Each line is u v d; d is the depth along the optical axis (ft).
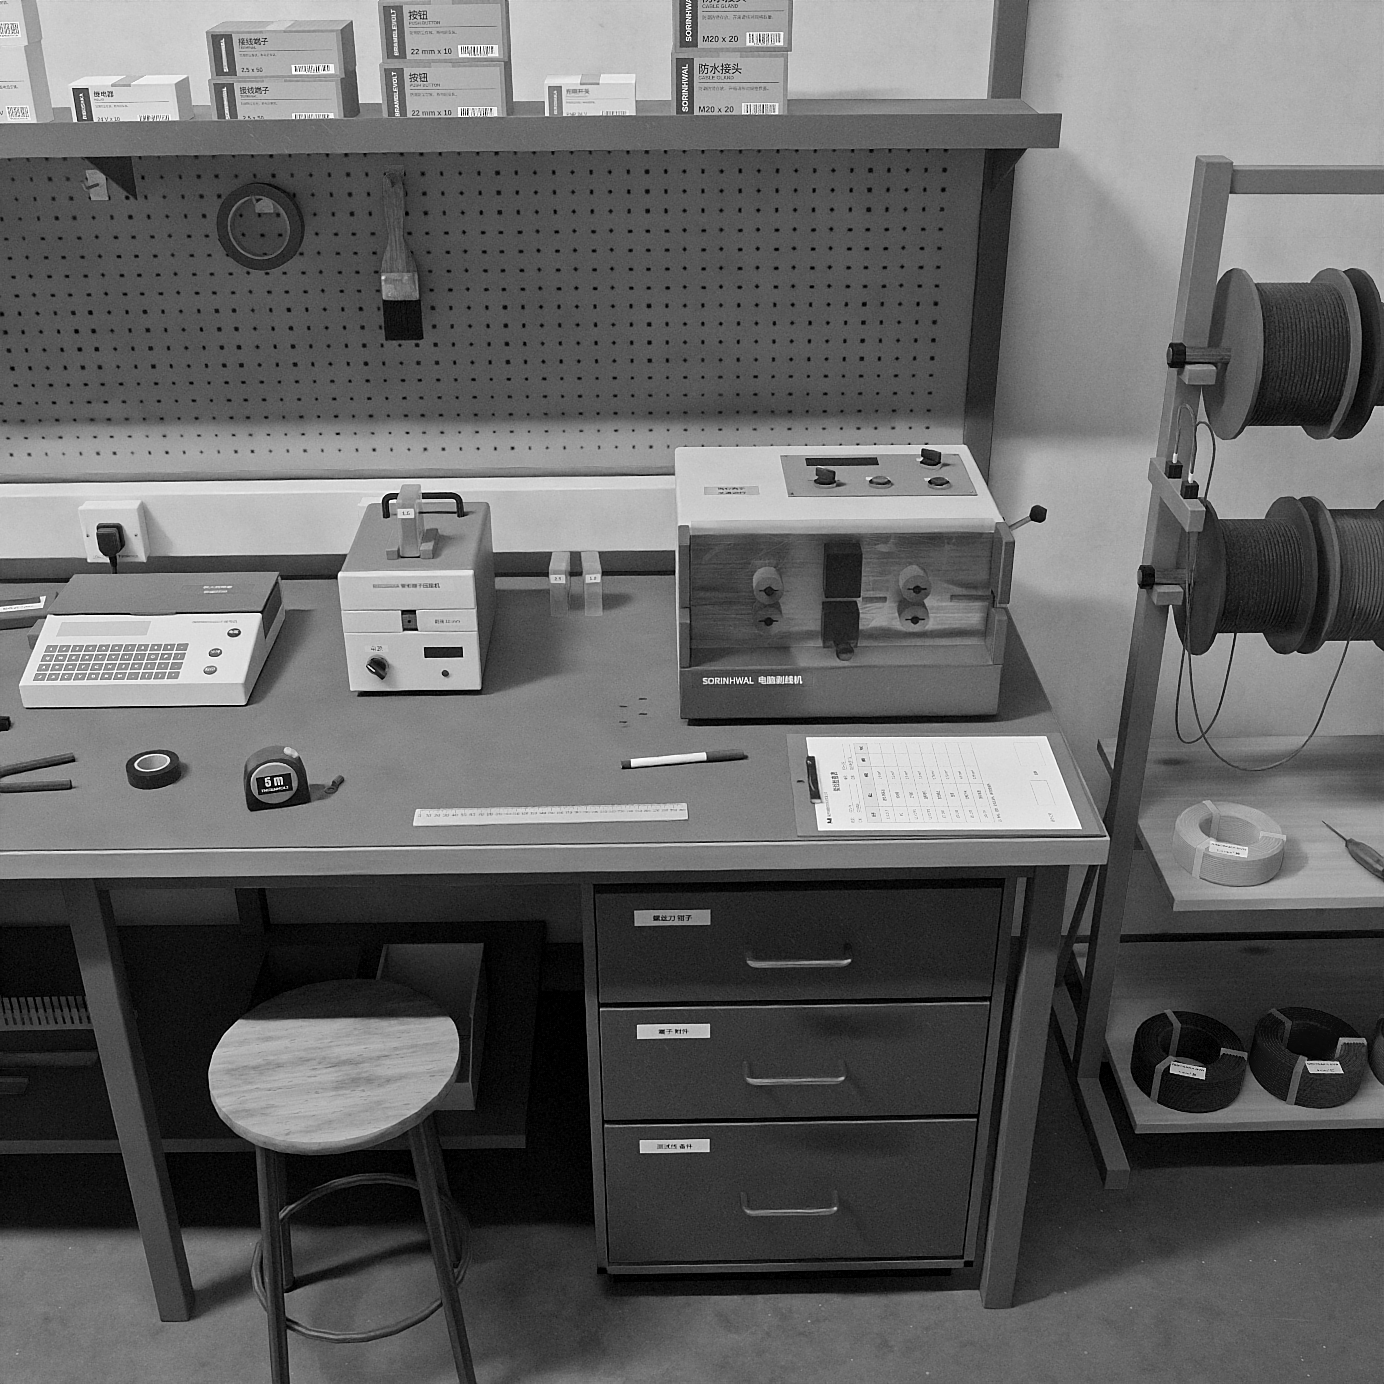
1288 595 6.964
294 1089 6.348
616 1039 6.740
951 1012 6.709
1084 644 8.507
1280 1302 7.472
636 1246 7.302
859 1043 6.776
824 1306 7.475
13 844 6.067
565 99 6.563
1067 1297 7.510
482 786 6.419
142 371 7.651
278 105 6.504
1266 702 8.692
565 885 9.156
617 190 7.307
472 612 6.871
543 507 7.895
